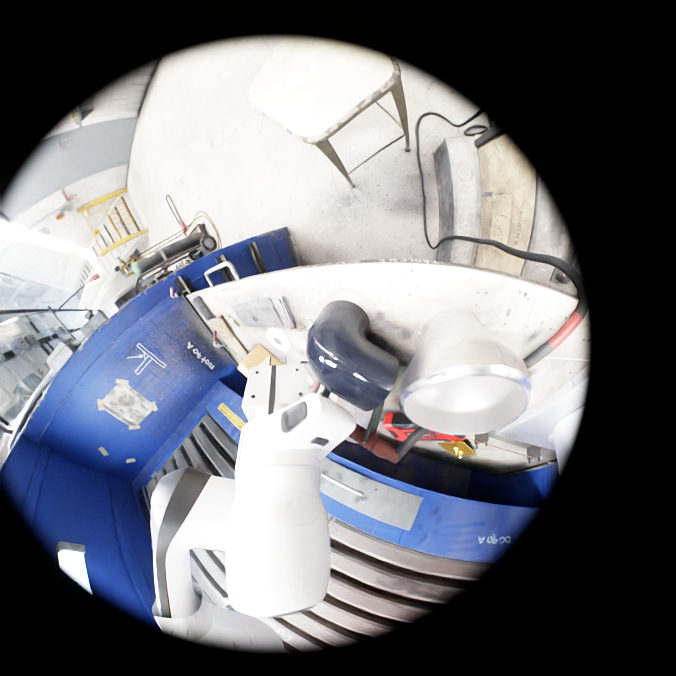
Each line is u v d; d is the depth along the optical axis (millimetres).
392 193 427
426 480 353
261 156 556
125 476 355
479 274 58
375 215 566
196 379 643
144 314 428
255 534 52
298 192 680
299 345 316
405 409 105
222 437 497
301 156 485
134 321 403
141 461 431
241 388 882
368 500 212
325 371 140
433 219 386
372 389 118
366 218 606
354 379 124
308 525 58
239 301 328
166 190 1068
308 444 109
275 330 317
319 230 816
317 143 178
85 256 1965
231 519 67
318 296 198
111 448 332
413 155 217
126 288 5112
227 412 562
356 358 126
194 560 146
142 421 453
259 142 473
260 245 774
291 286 213
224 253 623
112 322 342
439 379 63
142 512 257
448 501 111
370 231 648
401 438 246
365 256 774
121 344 379
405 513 148
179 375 576
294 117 125
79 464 200
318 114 104
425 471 386
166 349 518
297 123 138
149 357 468
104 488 223
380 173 381
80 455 215
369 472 264
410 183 334
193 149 586
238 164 646
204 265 566
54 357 177
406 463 464
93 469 244
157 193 1153
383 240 639
